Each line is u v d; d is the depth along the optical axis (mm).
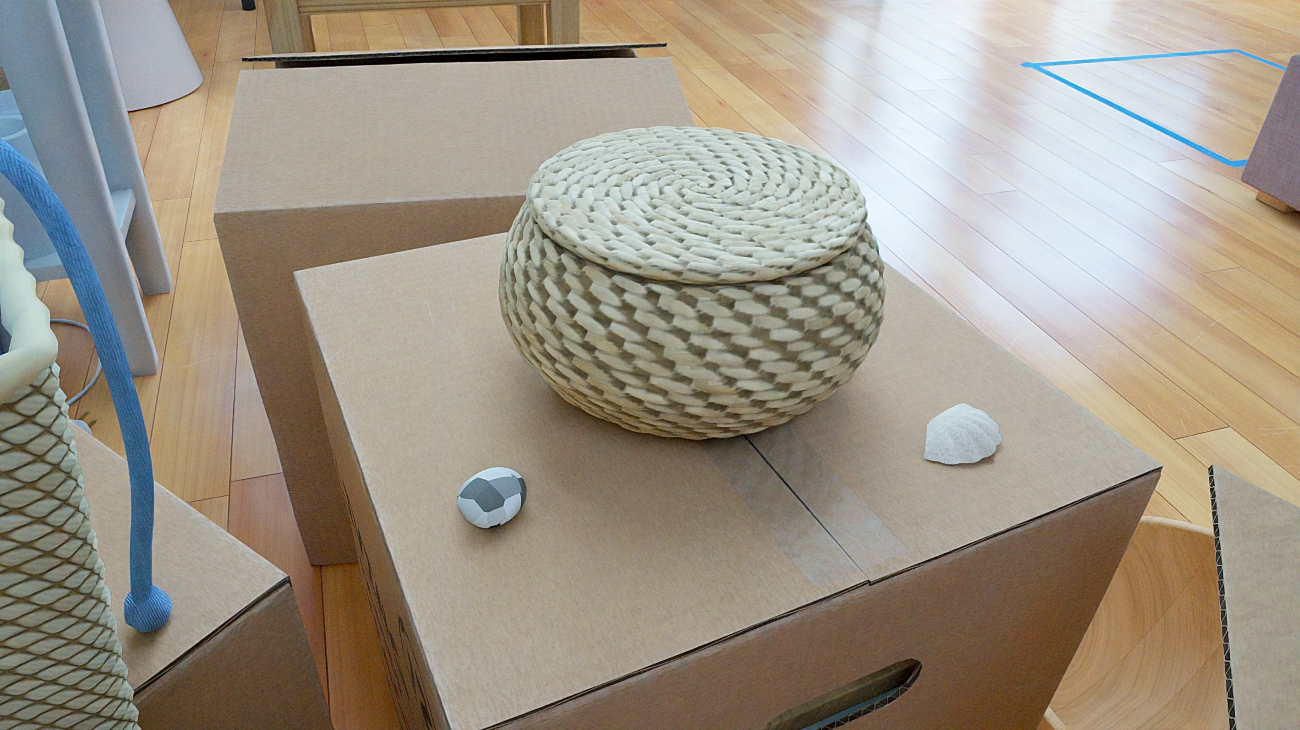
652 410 395
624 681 336
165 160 1550
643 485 414
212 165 1538
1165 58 2211
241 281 654
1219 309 1250
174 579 362
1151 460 439
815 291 387
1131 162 1667
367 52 796
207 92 1822
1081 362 1136
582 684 329
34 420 174
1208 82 2070
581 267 391
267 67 1955
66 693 217
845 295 399
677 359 377
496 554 378
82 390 1025
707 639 347
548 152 693
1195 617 735
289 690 389
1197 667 729
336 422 485
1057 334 1186
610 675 333
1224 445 1011
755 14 2406
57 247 252
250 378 1060
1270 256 1383
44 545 190
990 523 403
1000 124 1802
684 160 456
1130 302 1258
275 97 713
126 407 287
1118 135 1776
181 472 928
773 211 411
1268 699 287
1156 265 1348
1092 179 1597
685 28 2279
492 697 324
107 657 224
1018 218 1461
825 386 405
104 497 398
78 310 1166
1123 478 428
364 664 750
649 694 344
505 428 444
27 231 954
